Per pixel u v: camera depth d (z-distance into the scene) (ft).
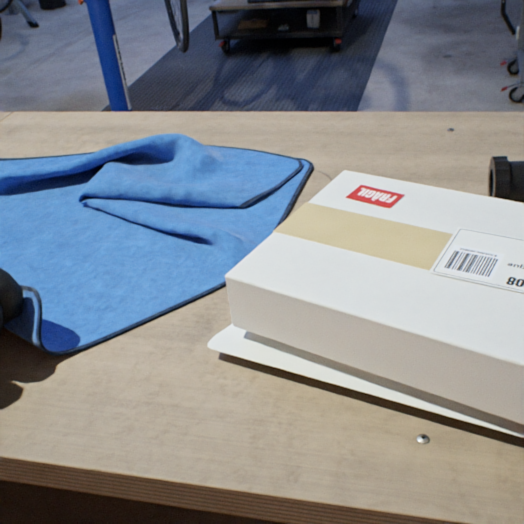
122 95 9.337
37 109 12.817
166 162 2.264
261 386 1.404
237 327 1.460
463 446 1.229
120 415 1.375
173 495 1.253
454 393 1.218
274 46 14.586
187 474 1.237
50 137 2.628
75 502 1.984
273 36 13.901
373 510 1.141
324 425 1.301
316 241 1.462
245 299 1.396
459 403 1.268
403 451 1.233
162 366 1.484
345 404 1.340
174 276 1.752
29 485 2.051
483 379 1.165
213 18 13.988
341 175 1.703
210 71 13.638
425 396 1.292
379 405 1.330
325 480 1.197
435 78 12.145
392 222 1.496
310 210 1.573
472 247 1.384
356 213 1.542
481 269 1.320
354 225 1.501
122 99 9.361
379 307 1.259
